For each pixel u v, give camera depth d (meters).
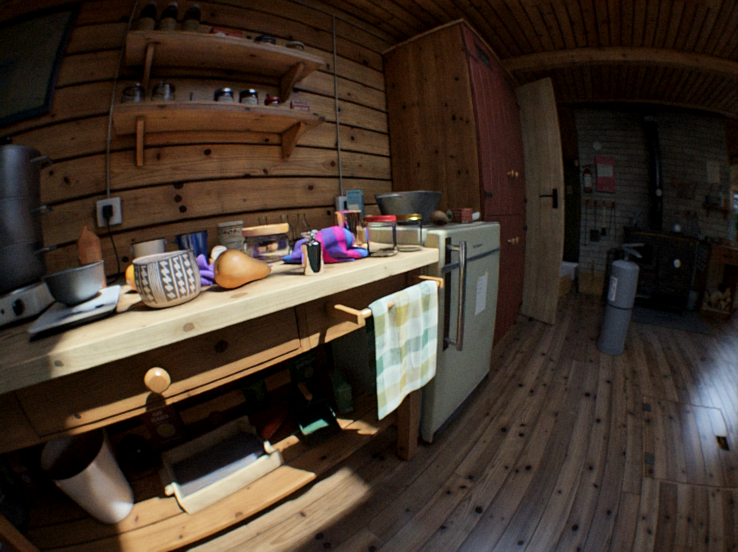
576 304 2.221
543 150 1.665
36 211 0.275
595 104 2.050
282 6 0.826
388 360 0.563
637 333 1.457
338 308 0.512
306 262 0.490
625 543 0.284
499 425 1.007
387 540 0.569
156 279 0.310
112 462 0.392
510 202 1.458
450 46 1.018
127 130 0.555
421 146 1.315
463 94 1.069
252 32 0.796
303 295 0.445
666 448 0.517
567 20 0.829
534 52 1.305
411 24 1.205
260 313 0.393
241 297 0.378
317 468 0.662
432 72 1.138
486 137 1.129
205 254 0.750
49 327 0.205
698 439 0.432
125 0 0.349
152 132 0.648
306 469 0.656
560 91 1.836
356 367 1.158
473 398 1.221
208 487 0.492
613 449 0.669
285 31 0.884
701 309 1.362
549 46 1.171
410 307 0.586
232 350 0.408
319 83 1.078
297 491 0.760
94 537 0.220
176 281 0.331
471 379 1.101
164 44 0.477
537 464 0.750
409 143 1.361
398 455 0.923
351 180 1.312
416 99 1.253
